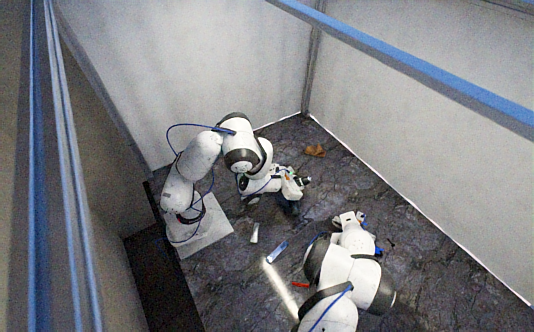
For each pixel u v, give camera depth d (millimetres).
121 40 931
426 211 1274
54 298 161
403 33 1014
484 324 972
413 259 1133
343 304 488
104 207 1598
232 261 1104
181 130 1369
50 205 206
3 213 789
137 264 1783
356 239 627
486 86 854
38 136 273
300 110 1828
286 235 1194
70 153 279
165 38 1014
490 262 1097
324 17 484
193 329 1534
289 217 1259
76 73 1049
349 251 582
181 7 970
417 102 1088
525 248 955
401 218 1274
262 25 1220
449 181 1104
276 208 1292
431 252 1158
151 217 1932
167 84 1148
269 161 872
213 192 1346
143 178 1633
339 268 544
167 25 988
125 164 1482
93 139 1272
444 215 1200
